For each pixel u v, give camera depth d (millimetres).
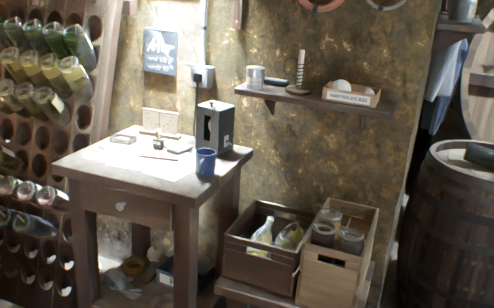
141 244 2427
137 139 2154
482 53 3156
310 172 2147
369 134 1997
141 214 1796
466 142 2461
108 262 2730
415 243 2260
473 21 2055
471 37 3125
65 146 2253
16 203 2315
